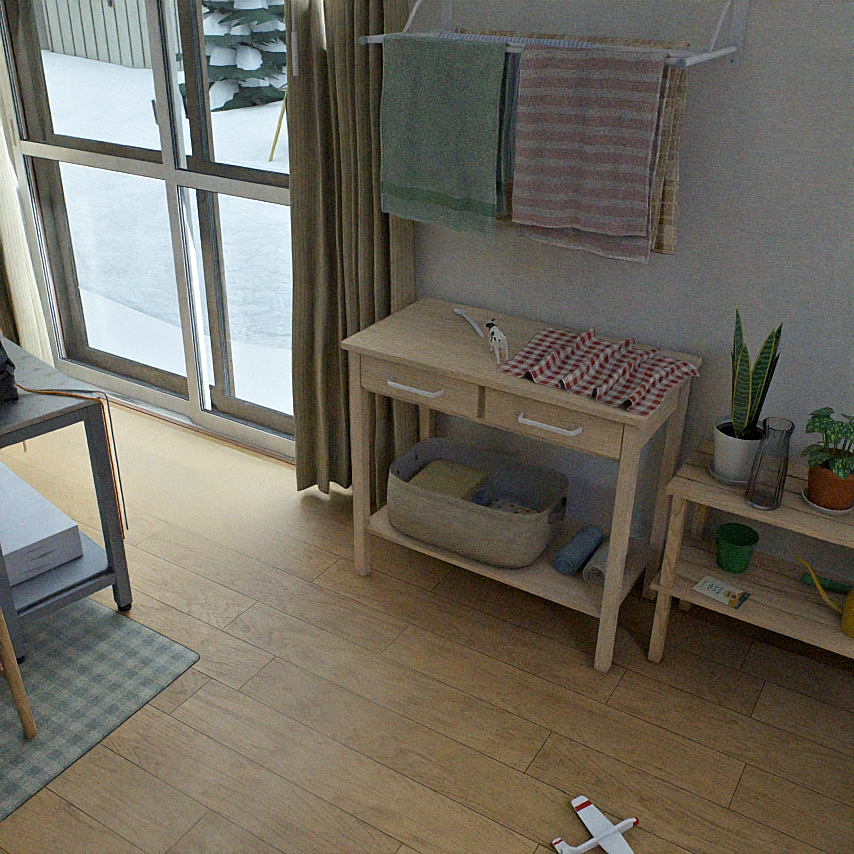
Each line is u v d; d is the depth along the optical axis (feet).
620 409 6.802
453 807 6.593
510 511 8.621
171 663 7.848
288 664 7.876
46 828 6.392
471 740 7.150
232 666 7.845
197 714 7.353
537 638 8.214
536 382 7.185
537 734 7.214
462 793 6.702
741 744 7.150
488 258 8.462
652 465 8.388
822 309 7.084
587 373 7.319
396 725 7.277
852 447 7.368
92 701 7.445
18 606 7.722
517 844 6.328
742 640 8.226
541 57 6.270
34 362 8.099
